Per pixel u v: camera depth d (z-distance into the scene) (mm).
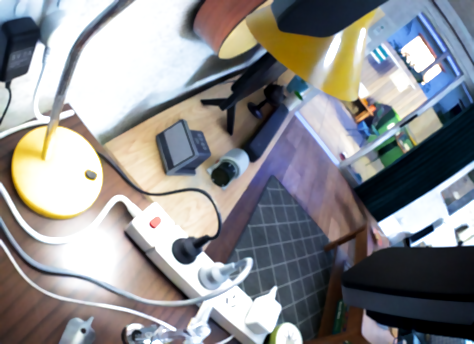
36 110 280
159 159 806
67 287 262
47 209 281
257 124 1333
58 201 294
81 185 326
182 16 504
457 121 2393
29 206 273
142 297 322
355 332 1176
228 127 1114
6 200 252
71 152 333
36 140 306
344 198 3000
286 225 1954
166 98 969
